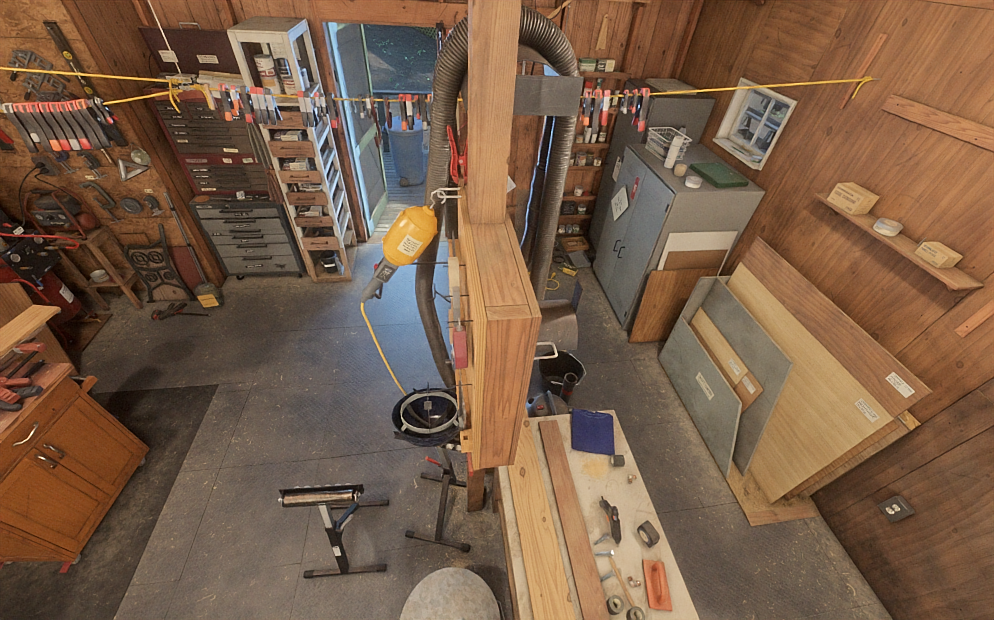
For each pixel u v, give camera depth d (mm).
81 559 2095
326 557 2166
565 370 3086
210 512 2297
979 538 1742
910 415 1951
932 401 1882
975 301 1710
